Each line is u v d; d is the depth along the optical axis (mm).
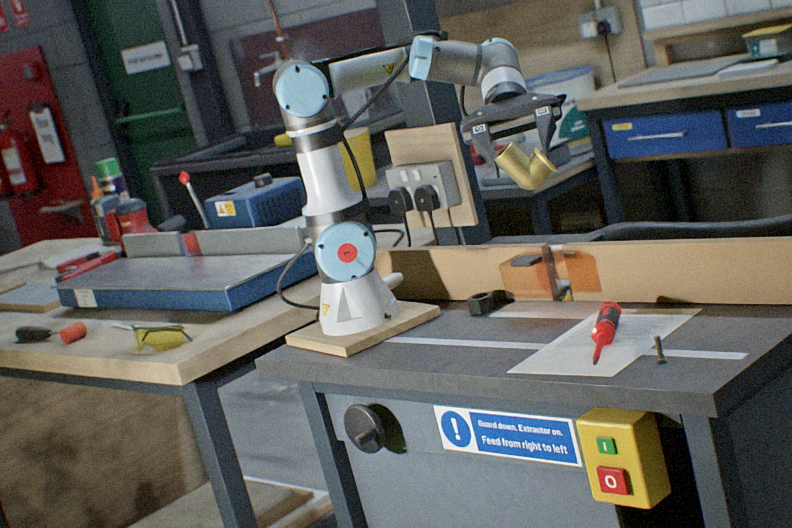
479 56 1871
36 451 3303
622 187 4608
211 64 5979
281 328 2350
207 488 3380
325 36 5390
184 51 5934
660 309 1807
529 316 1935
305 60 5529
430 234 2674
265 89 5783
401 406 1963
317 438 2116
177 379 2206
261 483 3316
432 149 2468
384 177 4793
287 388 4965
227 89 6009
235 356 2278
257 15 5678
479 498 1928
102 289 2720
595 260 1891
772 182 4179
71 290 2815
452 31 4900
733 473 1571
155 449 3550
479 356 1813
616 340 1727
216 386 2288
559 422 1737
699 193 4389
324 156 1879
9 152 7325
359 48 5273
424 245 2604
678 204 4391
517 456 1819
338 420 2089
